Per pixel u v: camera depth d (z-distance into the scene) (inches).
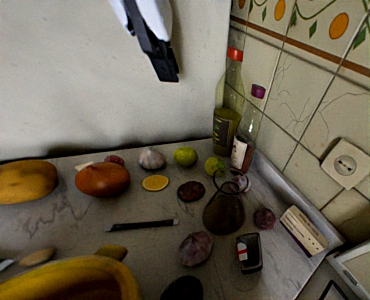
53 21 8.76
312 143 12.69
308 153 13.28
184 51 13.42
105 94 12.16
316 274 12.80
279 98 13.94
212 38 14.05
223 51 15.36
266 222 13.52
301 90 12.03
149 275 8.92
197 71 15.13
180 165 15.65
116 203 11.15
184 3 11.47
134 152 14.98
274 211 15.24
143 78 12.94
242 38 15.32
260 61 14.36
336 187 12.18
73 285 6.55
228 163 18.23
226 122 15.21
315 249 11.88
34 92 10.00
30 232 8.64
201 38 13.54
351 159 10.35
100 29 9.94
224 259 10.76
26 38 8.61
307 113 12.22
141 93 13.54
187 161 14.70
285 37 11.82
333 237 12.84
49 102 10.67
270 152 17.15
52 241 8.66
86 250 8.84
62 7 8.65
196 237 9.84
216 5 12.67
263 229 13.24
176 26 12.04
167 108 15.73
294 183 15.68
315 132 12.18
